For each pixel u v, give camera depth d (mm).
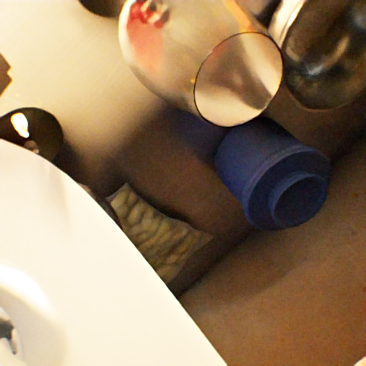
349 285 618
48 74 470
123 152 555
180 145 583
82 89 493
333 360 582
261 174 533
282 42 481
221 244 713
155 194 609
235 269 717
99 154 543
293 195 551
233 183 580
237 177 570
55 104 489
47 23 444
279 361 615
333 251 652
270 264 691
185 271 713
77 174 545
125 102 521
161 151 576
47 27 446
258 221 572
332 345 592
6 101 467
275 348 626
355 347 577
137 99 525
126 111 527
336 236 661
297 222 575
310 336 611
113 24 469
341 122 677
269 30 514
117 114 525
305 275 655
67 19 449
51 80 474
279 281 671
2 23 428
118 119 529
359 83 569
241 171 564
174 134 570
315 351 598
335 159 723
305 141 668
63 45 461
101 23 464
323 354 592
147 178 589
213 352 52
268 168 531
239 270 713
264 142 563
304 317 627
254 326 657
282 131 583
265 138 567
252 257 713
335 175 710
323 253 658
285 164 538
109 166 557
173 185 613
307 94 571
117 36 477
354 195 678
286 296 654
